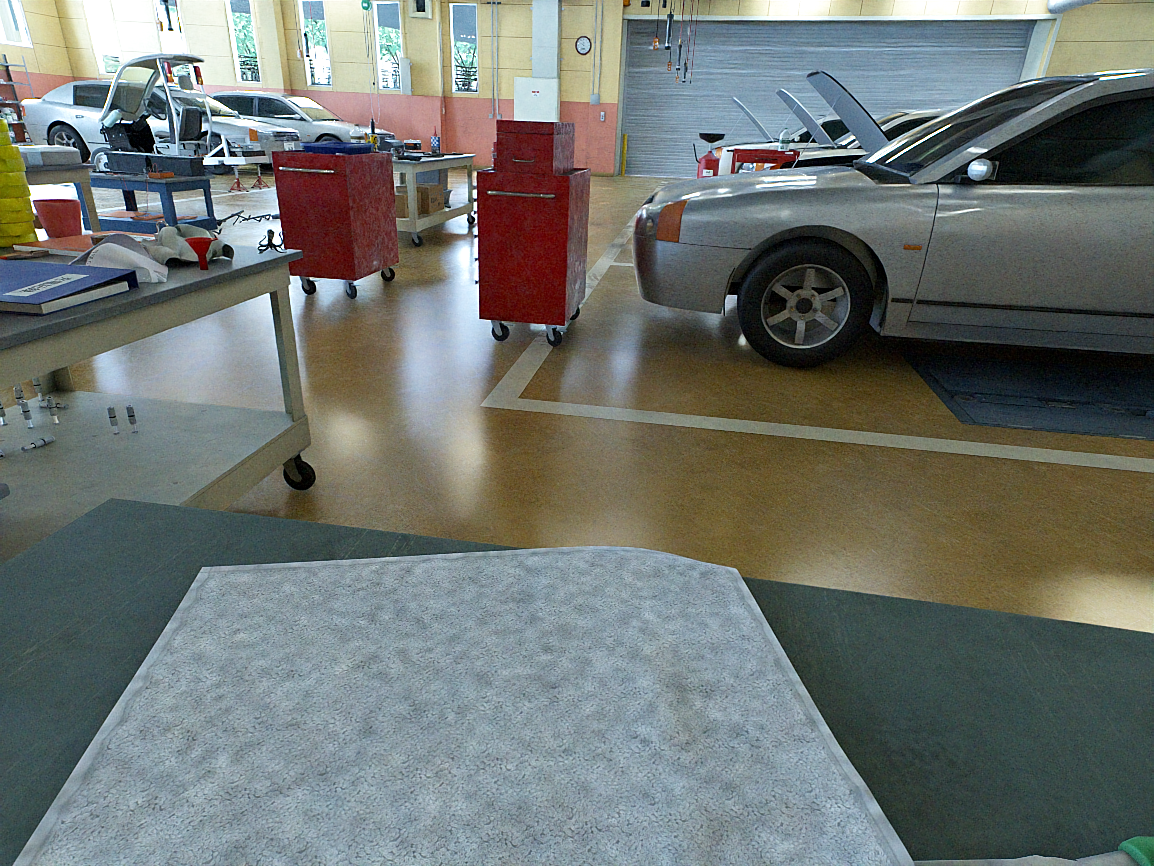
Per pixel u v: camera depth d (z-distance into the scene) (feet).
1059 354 12.910
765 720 1.233
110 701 1.247
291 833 1.016
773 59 51.279
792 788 1.107
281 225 14.408
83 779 1.091
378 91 53.335
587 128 51.782
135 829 1.019
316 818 1.038
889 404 10.251
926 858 1.034
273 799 1.064
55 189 30.123
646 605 1.513
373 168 14.881
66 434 6.539
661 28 51.783
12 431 6.559
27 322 4.105
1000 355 12.739
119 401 7.300
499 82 51.649
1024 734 1.254
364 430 8.739
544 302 11.869
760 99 52.284
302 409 7.103
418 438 8.578
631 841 1.018
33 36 53.575
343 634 1.397
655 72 52.811
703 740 1.187
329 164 13.771
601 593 1.545
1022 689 1.354
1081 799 1.140
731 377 11.121
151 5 53.855
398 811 1.051
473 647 1.374
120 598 1.503
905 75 50.302
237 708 1.220
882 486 7.857
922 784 1.148
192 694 1.247
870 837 1.030
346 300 14.801
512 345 12.290
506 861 0.987
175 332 12.220
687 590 1.567
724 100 52.697
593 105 50.783
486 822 1.039
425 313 14.077
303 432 7.133
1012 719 1.284
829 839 1.033
